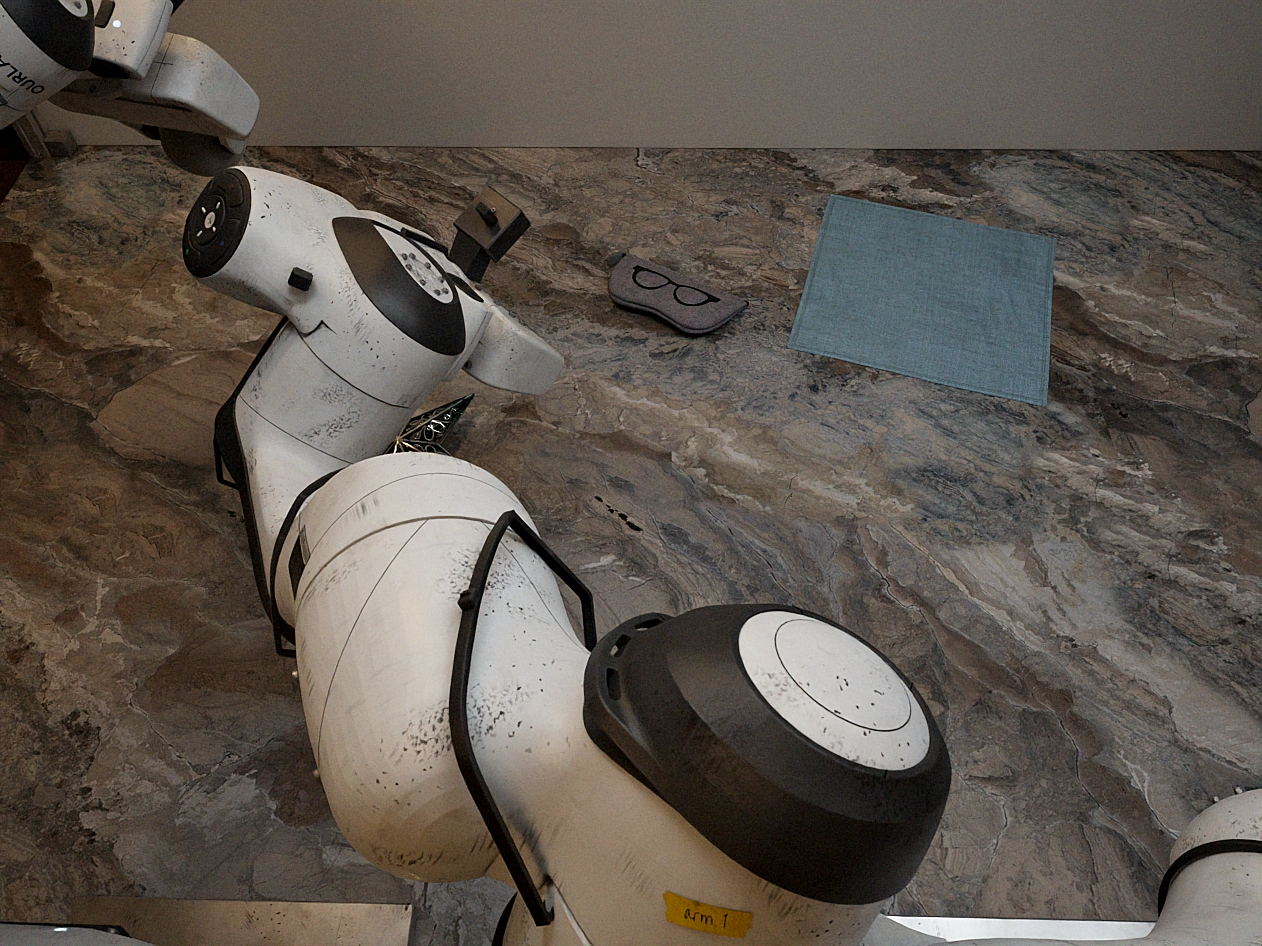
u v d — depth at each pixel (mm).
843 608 941
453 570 356
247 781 847
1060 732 865
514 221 741
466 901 787
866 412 1086
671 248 1252
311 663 354
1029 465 1040
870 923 305
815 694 287
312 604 369
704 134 1359
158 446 1069
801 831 270
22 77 581
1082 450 1051
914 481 1029
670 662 302
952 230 1265
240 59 1283
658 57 1267
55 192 1335
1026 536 987
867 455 1050
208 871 803
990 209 1290
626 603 947
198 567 977
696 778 281
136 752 864
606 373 1125
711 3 1206
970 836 812
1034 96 1299
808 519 1002
